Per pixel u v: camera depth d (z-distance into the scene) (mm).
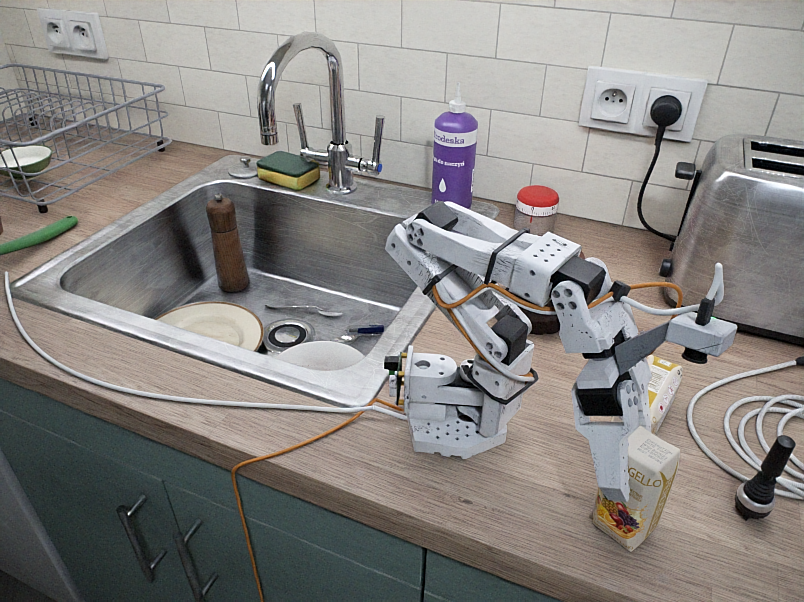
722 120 825
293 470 577
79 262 875
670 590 481
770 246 674
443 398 585
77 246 900
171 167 1140
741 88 795
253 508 732
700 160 863
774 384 671
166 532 878
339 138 1000
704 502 548
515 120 941
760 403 648
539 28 857
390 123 1030
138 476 816
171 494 804
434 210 519
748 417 625
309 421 627
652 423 568
